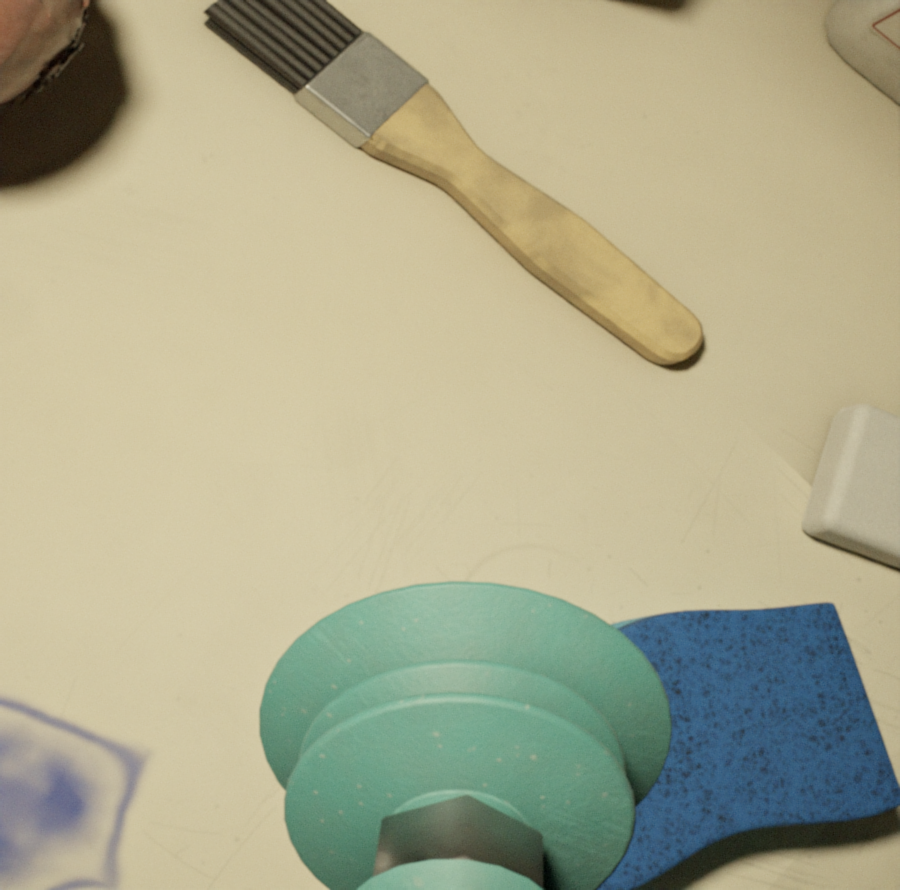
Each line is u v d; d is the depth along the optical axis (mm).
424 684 170
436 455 577
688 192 626
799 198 641
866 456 611
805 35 655
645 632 559
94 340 548
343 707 172
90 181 557
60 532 534
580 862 171
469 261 594
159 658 536
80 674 528
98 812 522
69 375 543
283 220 575
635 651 177
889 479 612
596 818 169
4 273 543
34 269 546
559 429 593
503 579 577
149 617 538
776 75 648
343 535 562
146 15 573
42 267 547
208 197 569
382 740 166
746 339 623
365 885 155
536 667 174
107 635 533
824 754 571
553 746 166
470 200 590
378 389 575
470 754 165
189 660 539
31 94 556
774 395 622
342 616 176
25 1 488
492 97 608
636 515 597
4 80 499
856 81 659
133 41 570
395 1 603
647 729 180
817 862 594
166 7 576
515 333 595
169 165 566
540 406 593
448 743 165
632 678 178
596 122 620
